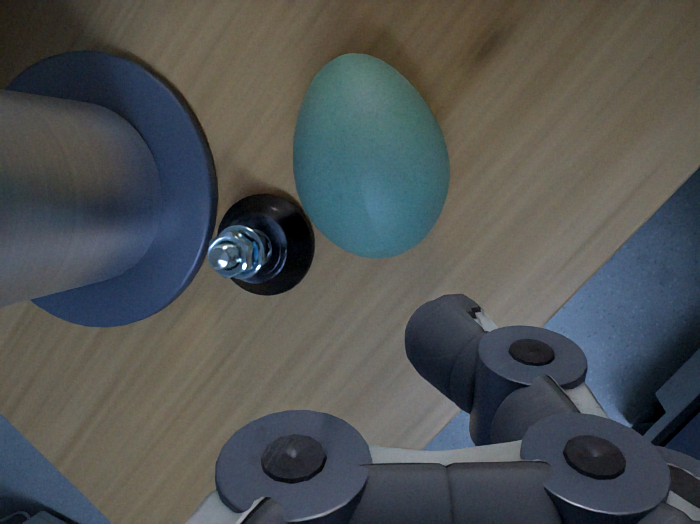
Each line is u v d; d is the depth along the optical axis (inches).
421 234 9.19
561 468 2.78
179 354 12.35
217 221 11.71
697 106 9.35
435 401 11.09
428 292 10.84
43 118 9.30
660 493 2.65
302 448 2.84
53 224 8.94
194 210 11.43
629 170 9.72
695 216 35.82
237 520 2.51
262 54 11.02
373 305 11.14
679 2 9.22
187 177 11.36
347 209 8.69
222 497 2.63
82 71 11.62
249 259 9.95
